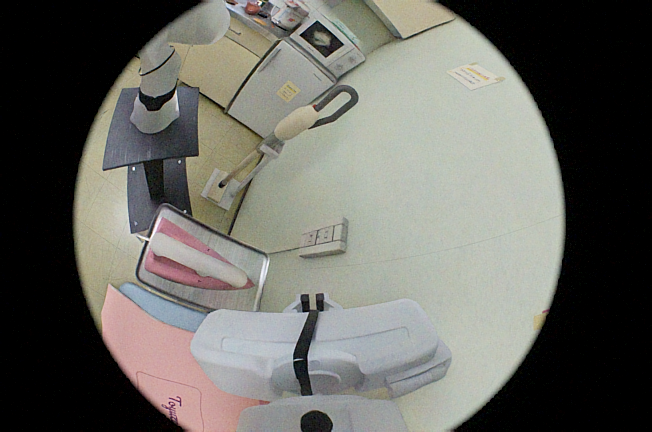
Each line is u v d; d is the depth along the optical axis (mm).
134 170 601
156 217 232
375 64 707
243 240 780
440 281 187
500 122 162
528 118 107
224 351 86
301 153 730
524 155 120
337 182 449
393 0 367
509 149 146
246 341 104
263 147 674
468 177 203
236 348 95
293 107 1110
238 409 194
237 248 359
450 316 154
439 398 97
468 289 152
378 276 261
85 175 302
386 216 300
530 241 99
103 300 322
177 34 108
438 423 70
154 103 228
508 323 88
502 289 114
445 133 261
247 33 565
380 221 305
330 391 88
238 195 1181
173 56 167
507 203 141
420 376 68
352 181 408
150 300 176
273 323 126
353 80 785
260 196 870
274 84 939
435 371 67
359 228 333
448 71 292
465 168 211
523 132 120
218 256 281
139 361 108
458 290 162
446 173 238
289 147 909
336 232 340
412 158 305
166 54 146
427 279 202
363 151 428
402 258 245
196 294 264
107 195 449
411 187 284
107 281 379
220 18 130
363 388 79
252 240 694
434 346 81
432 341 85
